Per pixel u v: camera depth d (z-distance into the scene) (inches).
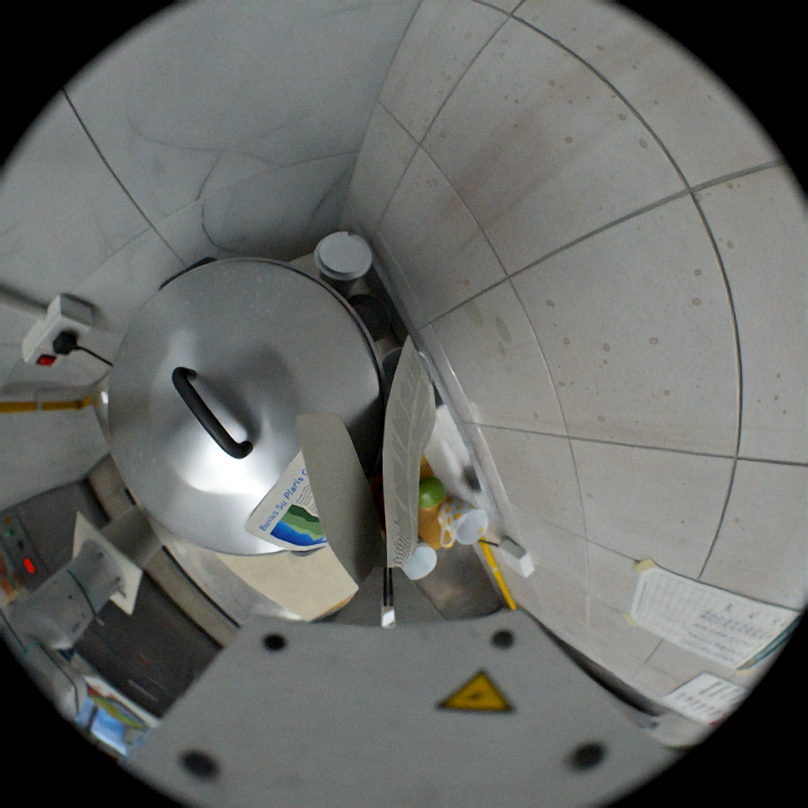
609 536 9.87
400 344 20.43
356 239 14.11
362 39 3.07
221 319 8.31
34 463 10.37
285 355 9.13
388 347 20.12
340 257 13.90
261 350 8.79
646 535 7.42
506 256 8.81
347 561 4.99
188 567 14.69
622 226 4.32
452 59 3.48
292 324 9.38
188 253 12.23
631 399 6.81
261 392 8.76
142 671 13.64
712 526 3.97
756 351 1.98
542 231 6.79
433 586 30.65
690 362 4.24
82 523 10.06
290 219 15.75
